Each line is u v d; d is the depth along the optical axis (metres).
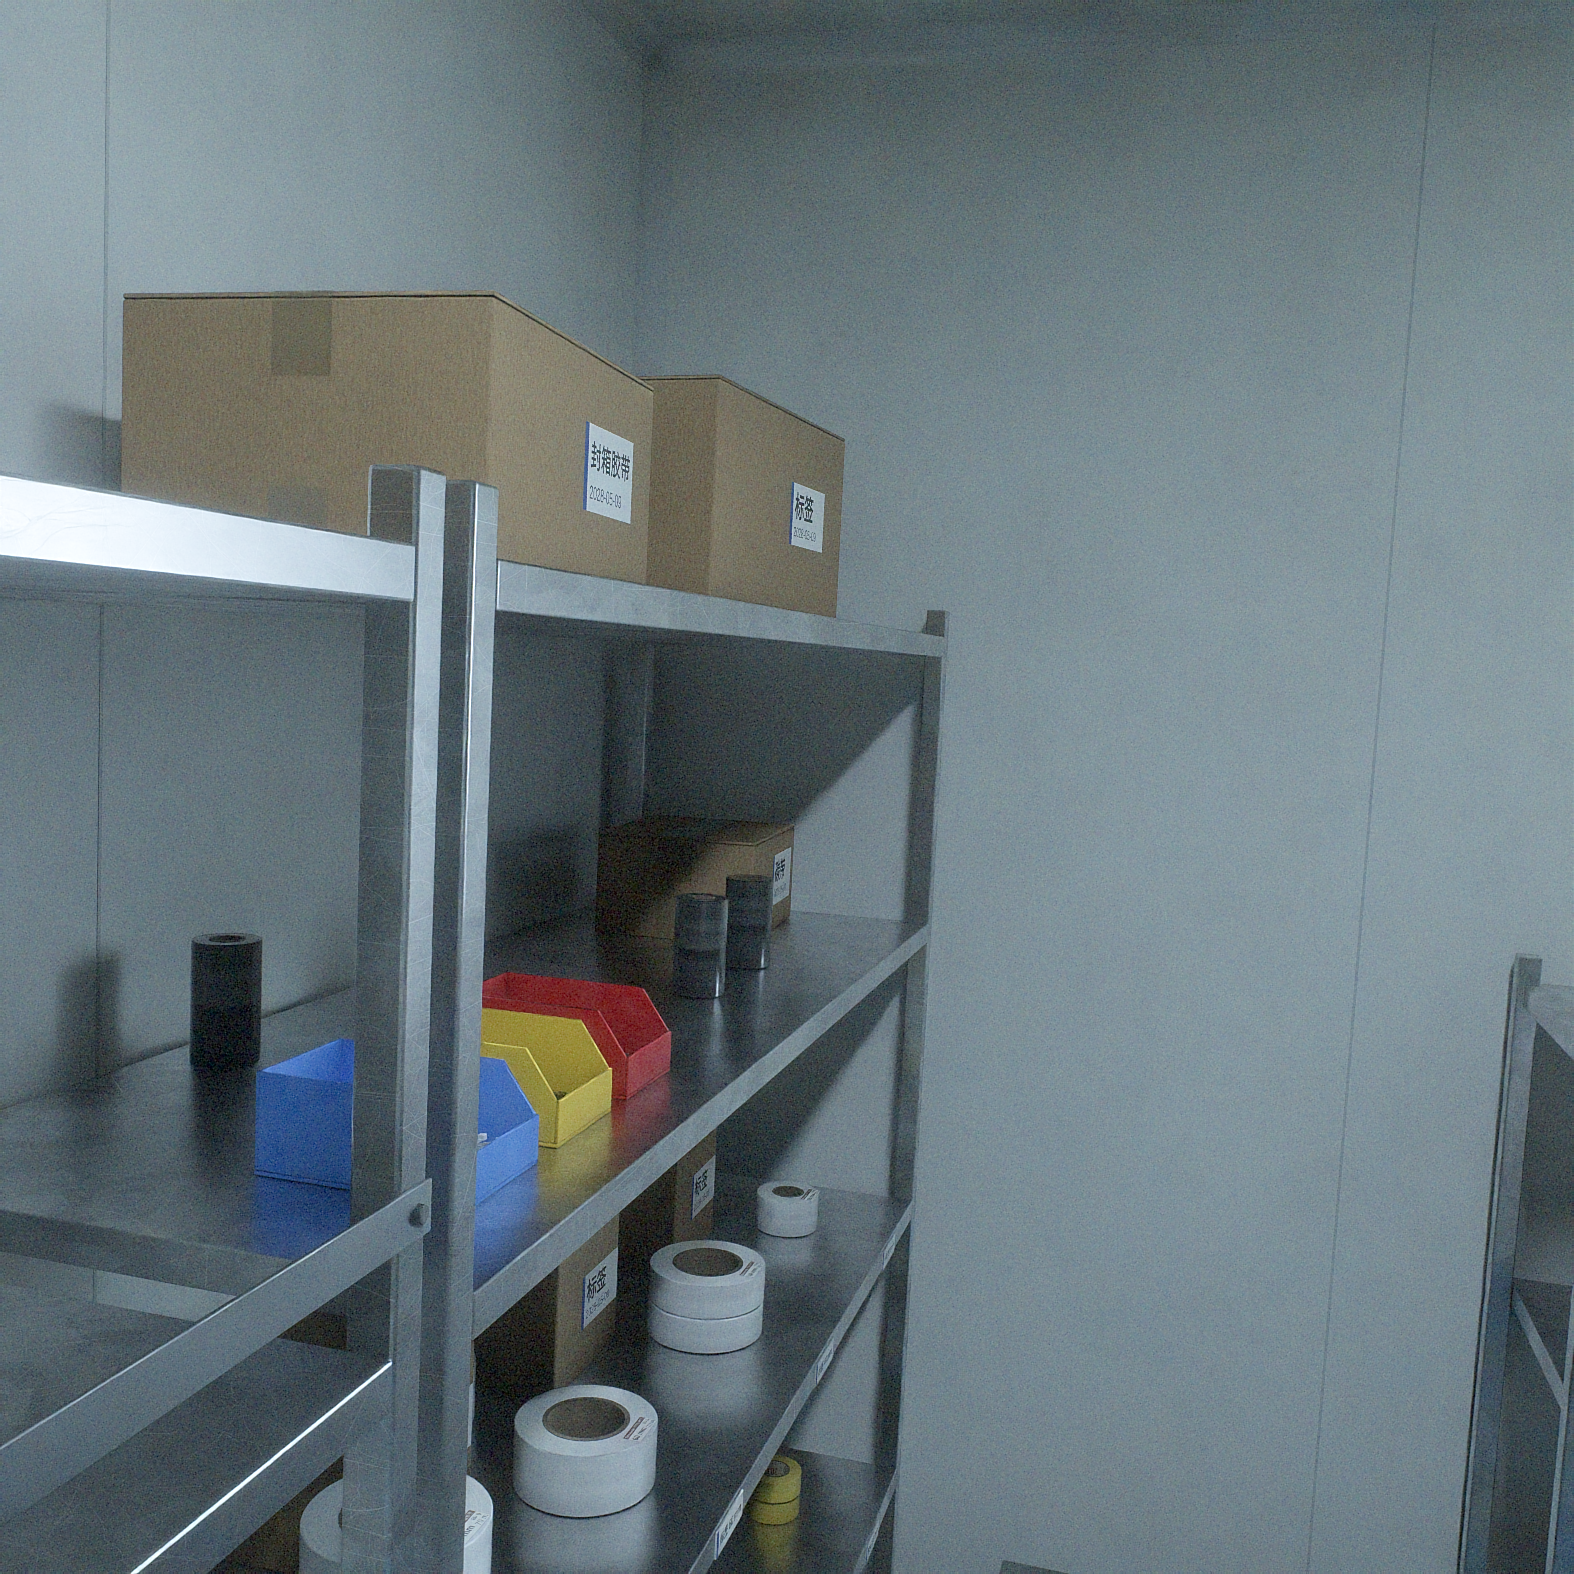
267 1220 0.979
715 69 2.347
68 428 1.242
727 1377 1.699
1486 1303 2.102
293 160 1.507
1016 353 2.249
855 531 2.336
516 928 2.121
